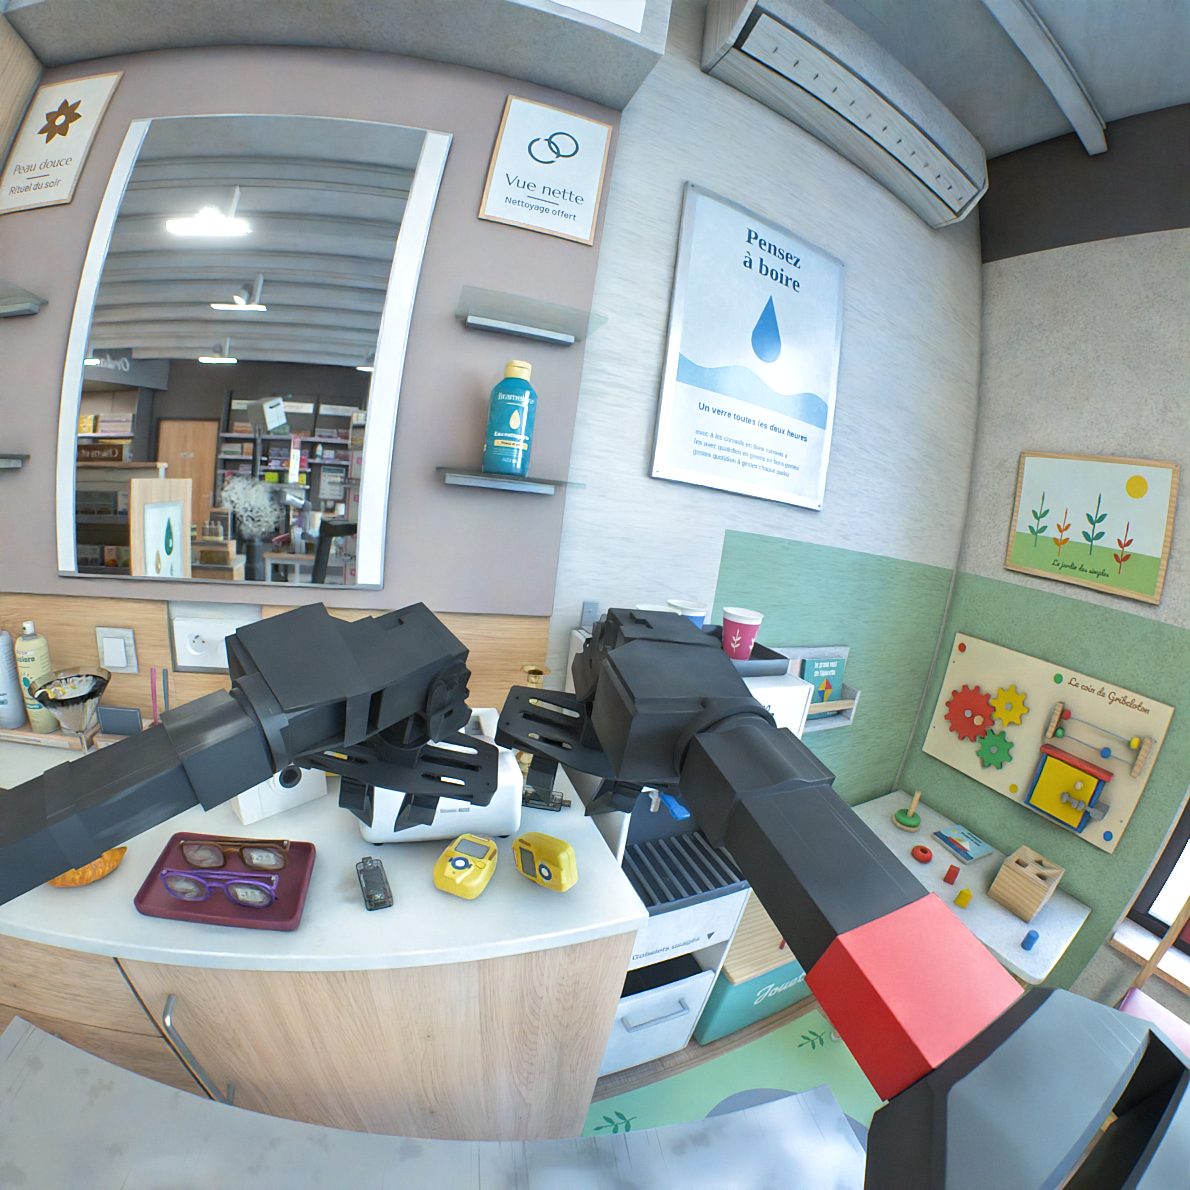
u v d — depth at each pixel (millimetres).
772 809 142
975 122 887
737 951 975
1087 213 778
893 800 1453
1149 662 798
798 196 867
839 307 962
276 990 343
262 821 498
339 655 208
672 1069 913
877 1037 76
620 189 732
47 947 229
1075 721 975
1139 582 824
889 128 748
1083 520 974
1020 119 780
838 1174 243
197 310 506
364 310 613
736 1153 279
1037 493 1105
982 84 725
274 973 339
